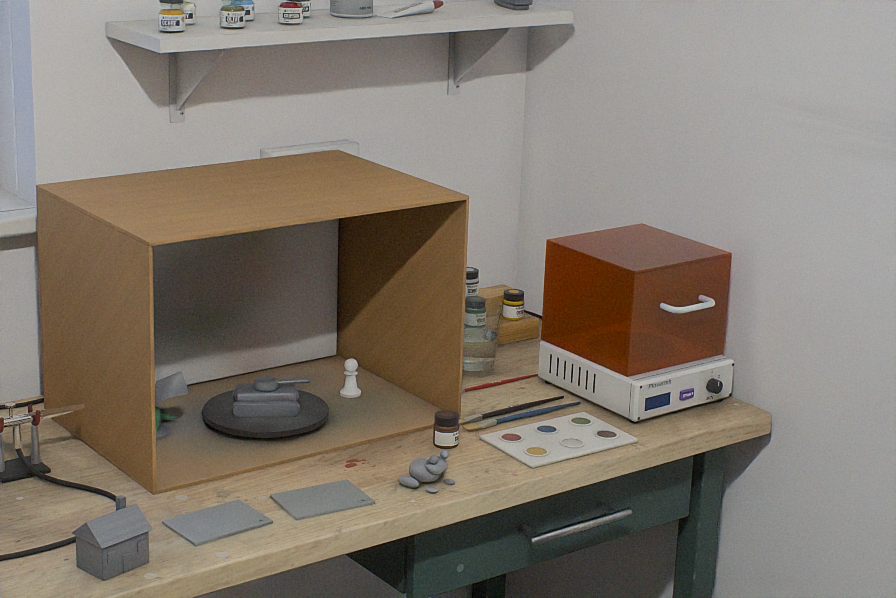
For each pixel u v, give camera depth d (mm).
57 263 2036
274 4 2282
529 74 2573
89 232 1947
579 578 2663
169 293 2183
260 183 2102
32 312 2186
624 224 2450
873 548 2161
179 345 2213
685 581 2325
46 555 1762
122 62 2170
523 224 2641
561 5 2489
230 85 2274
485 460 2048
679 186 2346
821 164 2133
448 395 2175
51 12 2094
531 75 2570
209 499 1910
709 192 2301
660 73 2343
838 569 2215
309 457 2037
